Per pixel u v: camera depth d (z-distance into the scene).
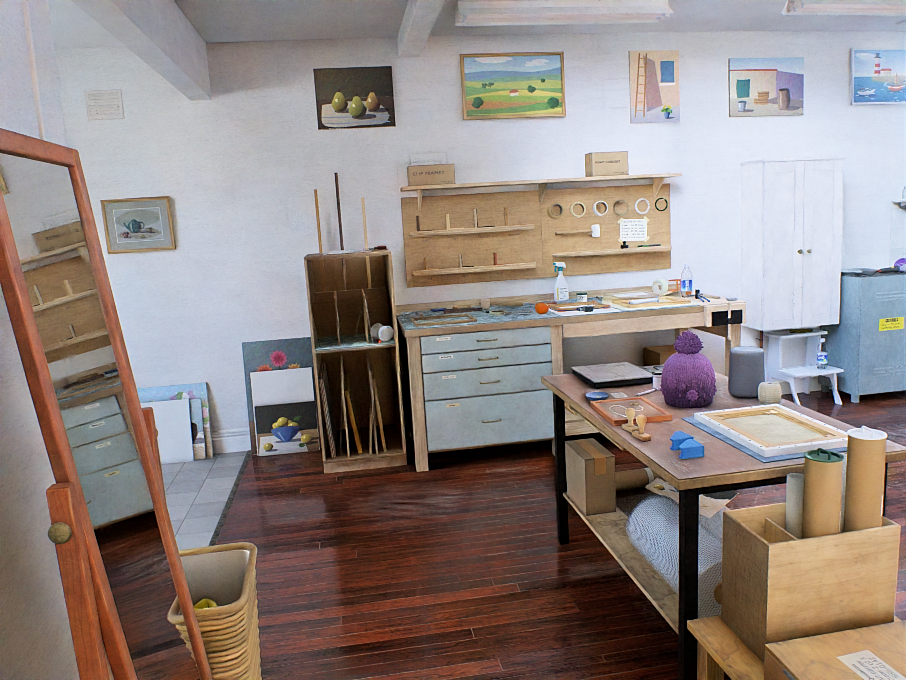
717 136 4.962
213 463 4.549
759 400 2.448
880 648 1.478
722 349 5.224
